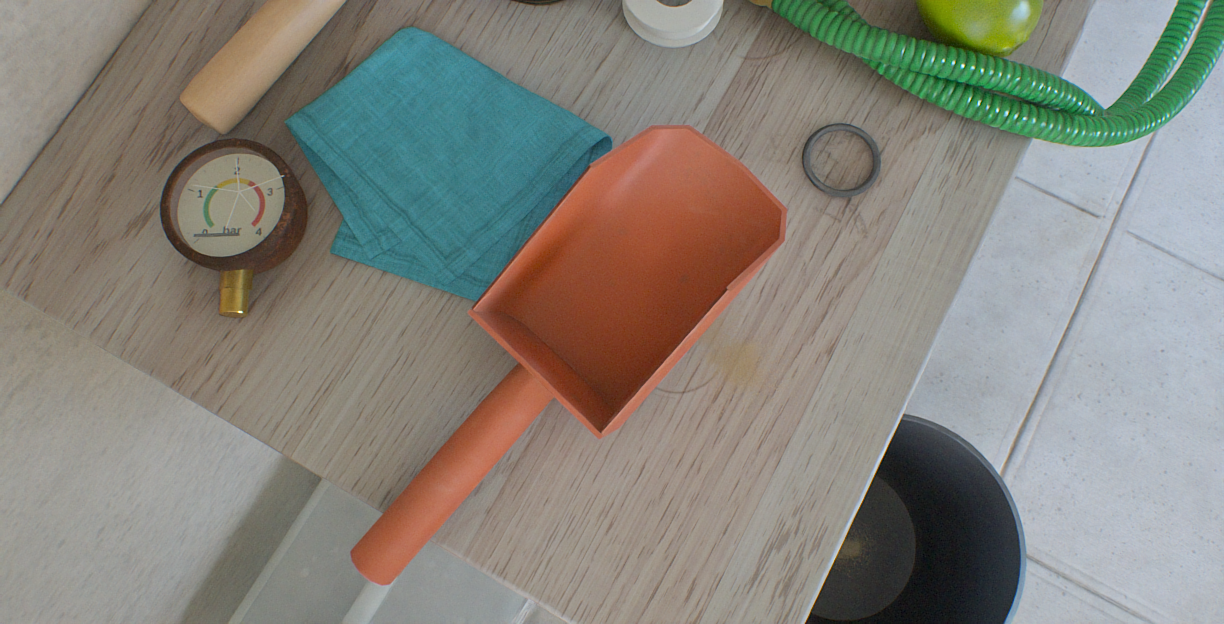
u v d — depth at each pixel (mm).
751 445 414
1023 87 429
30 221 443
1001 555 979
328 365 425
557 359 414
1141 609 1173
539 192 437
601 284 415
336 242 436
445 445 385
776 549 403
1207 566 1185
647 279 411
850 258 435
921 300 429
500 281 378
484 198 439
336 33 466
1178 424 1229
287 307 431
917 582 1152
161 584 816
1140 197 1306
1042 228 1296
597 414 387
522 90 442
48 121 450
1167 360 1250
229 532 900
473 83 444
